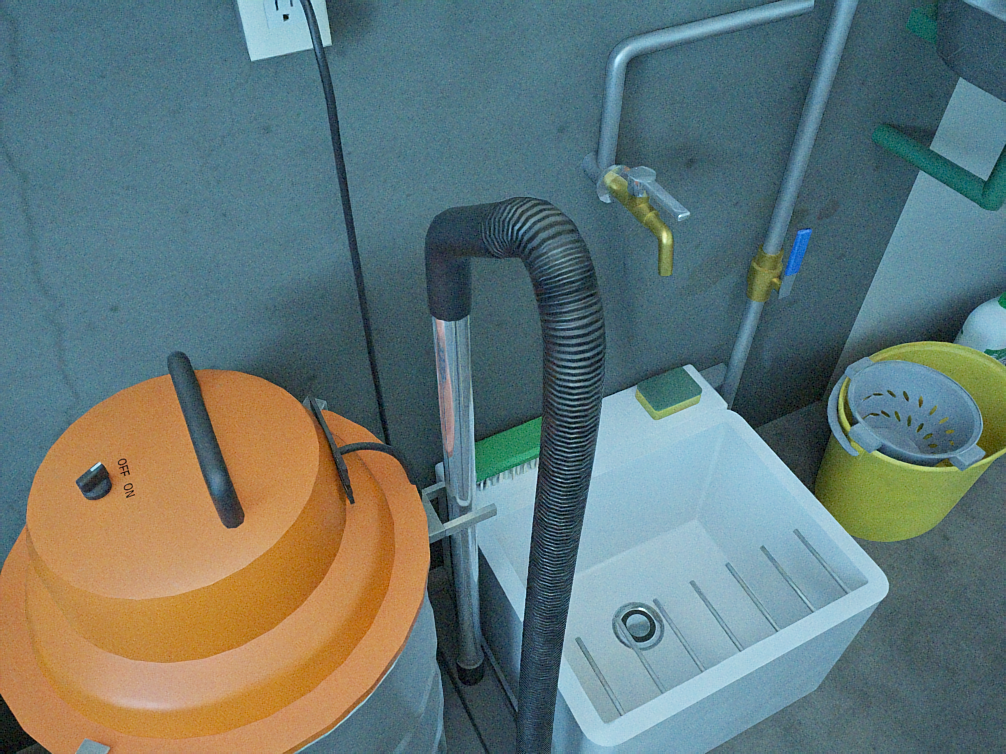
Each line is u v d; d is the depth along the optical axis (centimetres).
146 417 72.9
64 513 66.2
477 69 89.4
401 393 118.6
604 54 95.8
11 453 94.5
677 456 139.9
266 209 88.9
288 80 80.6
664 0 94.7
